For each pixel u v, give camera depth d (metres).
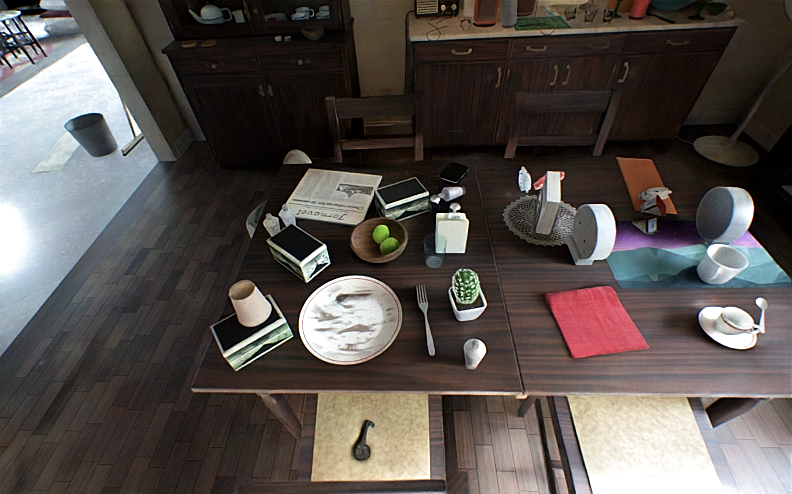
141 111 2.637
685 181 1.257
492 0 2.113
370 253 1.088
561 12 2.182
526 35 2.052
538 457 1.382
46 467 1.446
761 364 0.814
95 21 2.223
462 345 0.882
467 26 2.145
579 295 0.943
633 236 1.094
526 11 2.191
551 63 2.169
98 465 1.441
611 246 0.936
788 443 1.371
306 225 1.203
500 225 1.156
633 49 2.101
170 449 1.468
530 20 2.151
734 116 2.841
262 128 2.533
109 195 2.662
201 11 2.281
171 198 2.599
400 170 1.386
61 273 2.157
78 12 2.190
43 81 4.255
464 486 0.551
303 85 2.313
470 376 0.829
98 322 1.905
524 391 0.803
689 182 1.252
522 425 1.461
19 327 1.910
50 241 2.354
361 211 1.225
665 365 0.824
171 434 1.507
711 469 0.943
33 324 1.918
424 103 2.368
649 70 2.181
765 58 2.549
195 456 1.445
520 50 2.123
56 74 4.388
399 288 1.008
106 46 2.324
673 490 0.917
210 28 2.216
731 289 0.951
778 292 0.938
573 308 0.931
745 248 1.041
